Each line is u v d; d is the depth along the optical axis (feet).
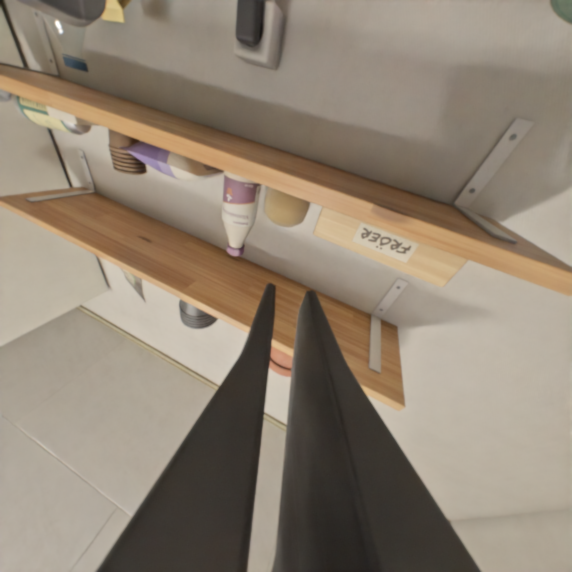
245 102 1.350
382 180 1.282
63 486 2.581
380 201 0.800
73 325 4.168
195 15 1.222
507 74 0.913
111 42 1.478
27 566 2.131
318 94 1.191
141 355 4.021
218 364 3.375
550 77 0.876
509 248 0.686
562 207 1.052
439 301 1.522
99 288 3.270
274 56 1.125
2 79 1.105
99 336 4.117
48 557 2.196
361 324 1.665
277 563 0.200
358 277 1.669
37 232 2.337
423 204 0.990
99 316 4.288
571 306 1.241
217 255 1.948
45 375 3.419
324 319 0.201
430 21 0.920
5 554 2.154
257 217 1.743
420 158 1.163
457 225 0.784
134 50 1.447
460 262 0.854
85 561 2.227
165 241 1.929
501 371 1.612
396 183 1.263
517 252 0.668
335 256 1.653
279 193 1.012
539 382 1.543
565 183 1.008
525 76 0.898
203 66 1.338
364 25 0.997
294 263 1.834
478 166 1.092
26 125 1.959
